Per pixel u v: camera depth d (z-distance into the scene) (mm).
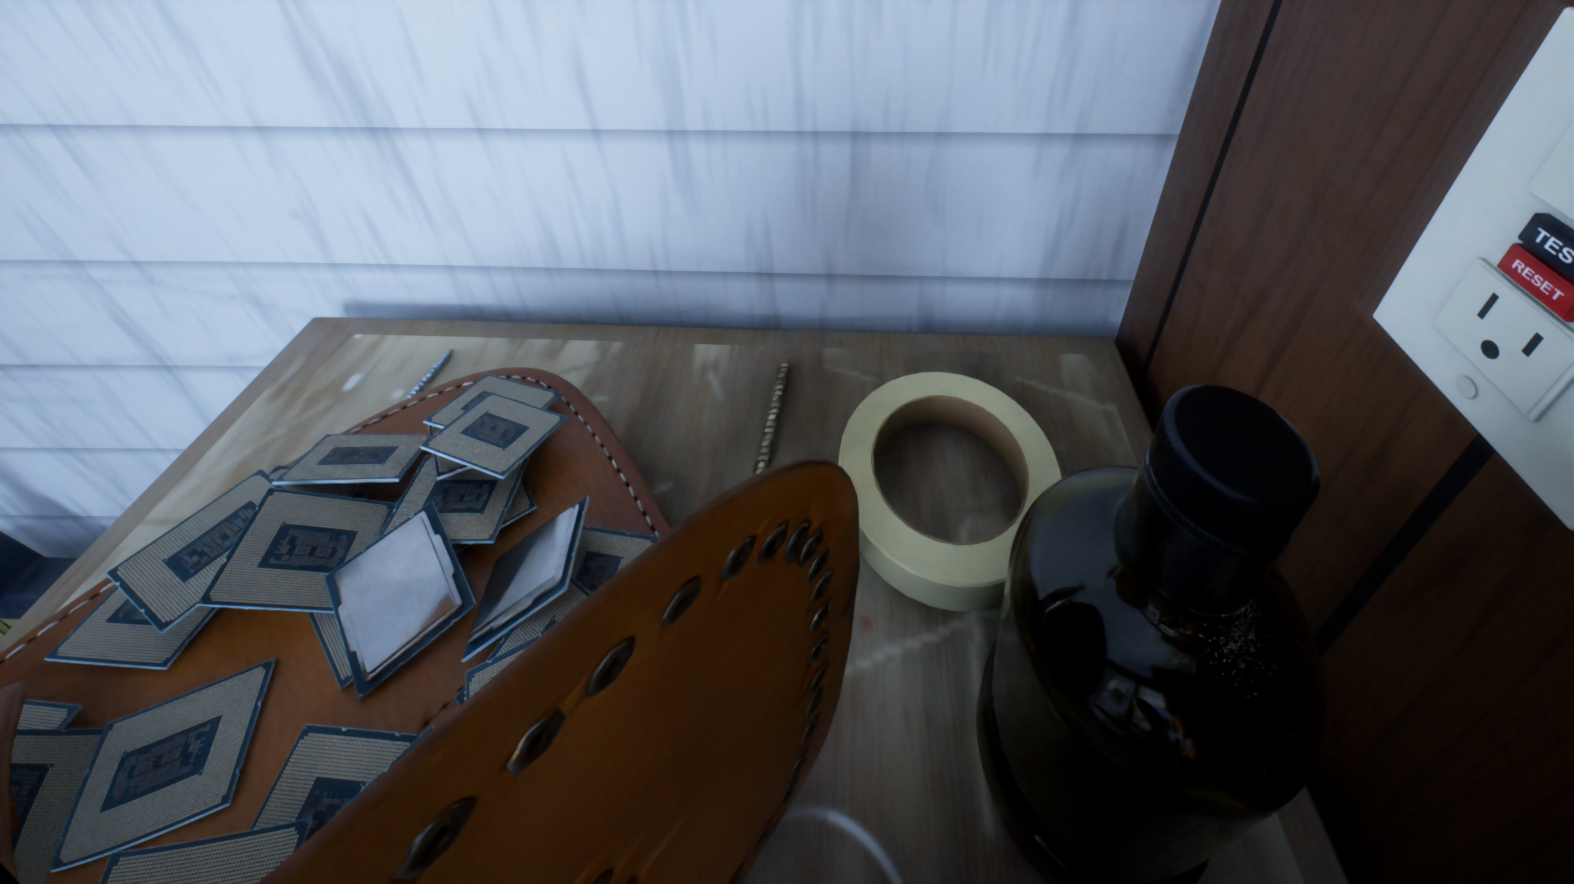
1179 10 335
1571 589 174
